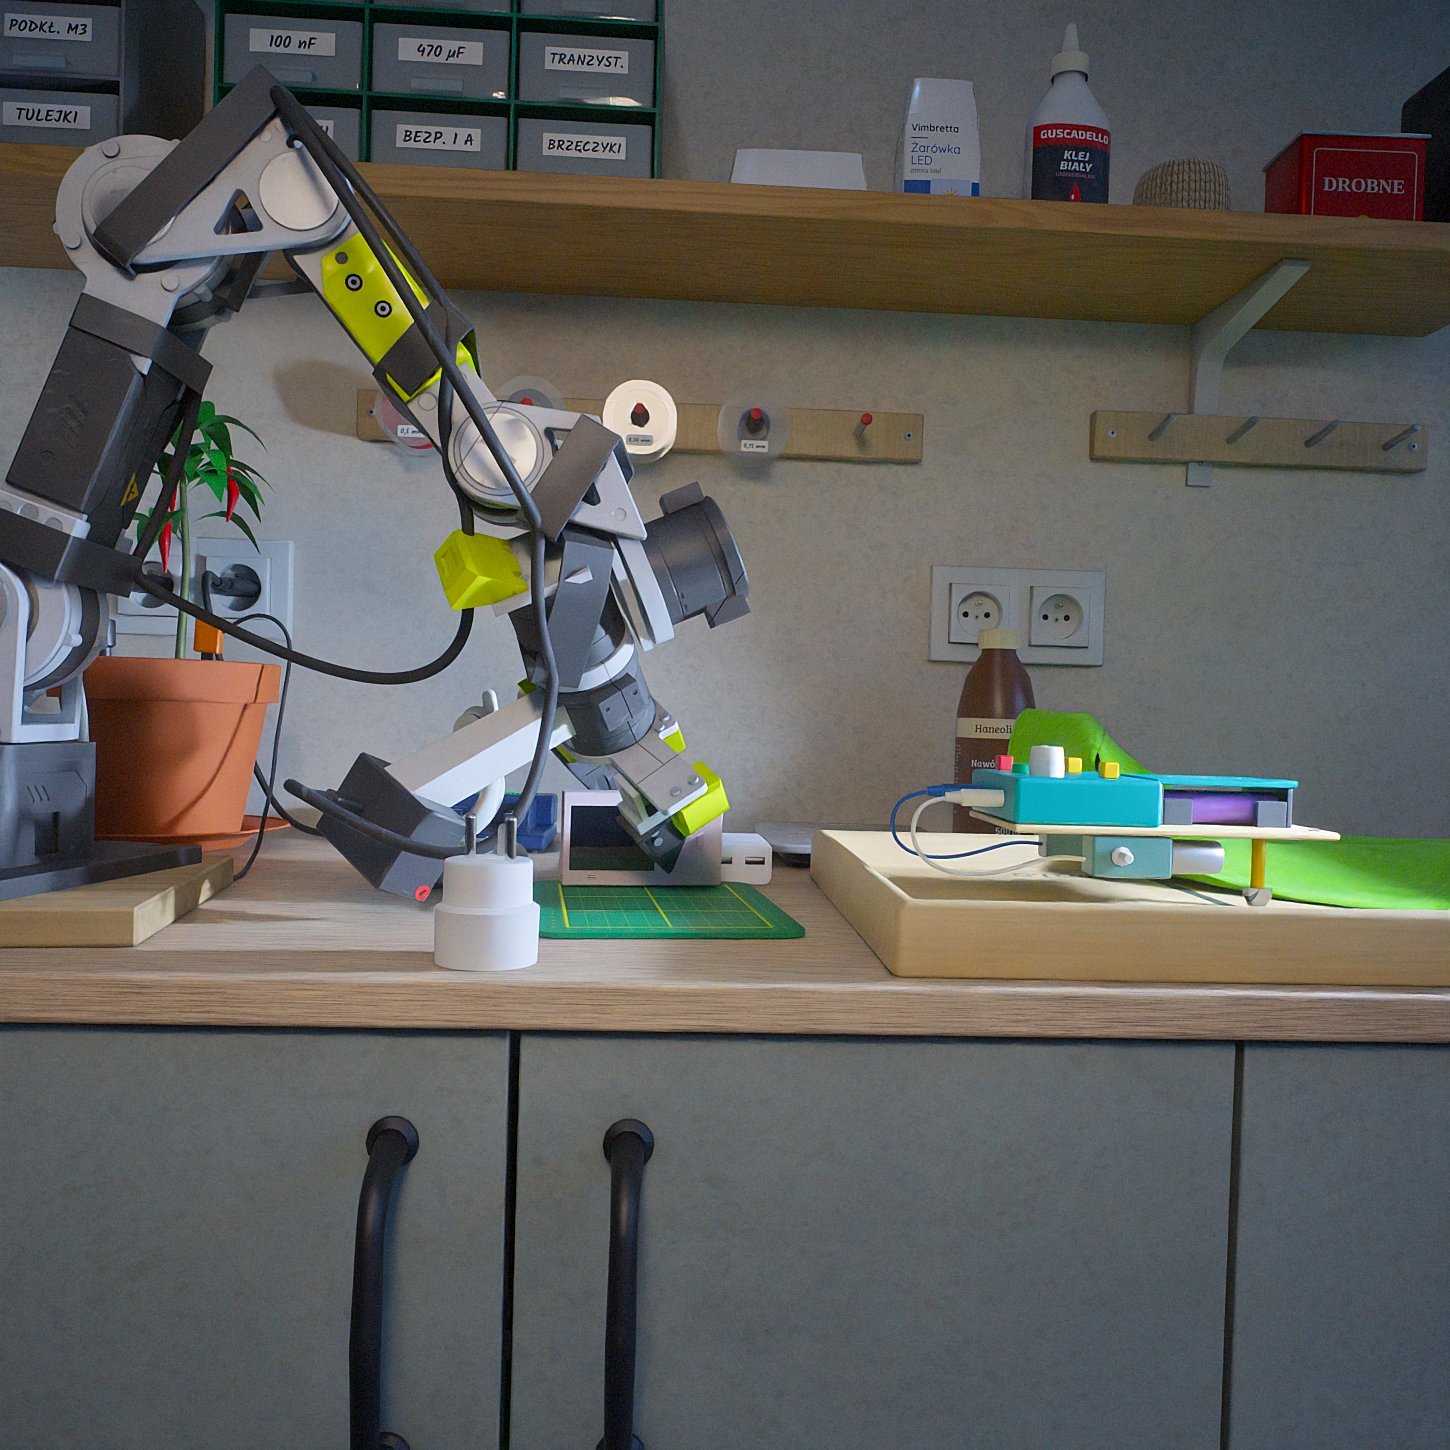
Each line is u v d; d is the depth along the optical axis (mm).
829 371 1104
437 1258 512
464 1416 514
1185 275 995
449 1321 513
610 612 645
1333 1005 524
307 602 1082
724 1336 520
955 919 532
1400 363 1135
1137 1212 529
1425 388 1137
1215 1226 531
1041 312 1096
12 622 586
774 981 517
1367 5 1126
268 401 1076
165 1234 505
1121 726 1128
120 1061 502
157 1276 505
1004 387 1114
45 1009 492
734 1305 520
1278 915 541
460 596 603
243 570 1075
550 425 614
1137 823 650
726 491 1102
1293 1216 533
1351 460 1118
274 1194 507
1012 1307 527
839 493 1108
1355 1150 534
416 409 616
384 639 1087
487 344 1086
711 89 1092
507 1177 518
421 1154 511
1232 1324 535
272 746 1083
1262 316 1089
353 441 1081
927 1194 524
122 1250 504
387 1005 500
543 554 608
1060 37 1110
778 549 1105
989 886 762
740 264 1000
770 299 1083
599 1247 516
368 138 924
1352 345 1132
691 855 759
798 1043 519
